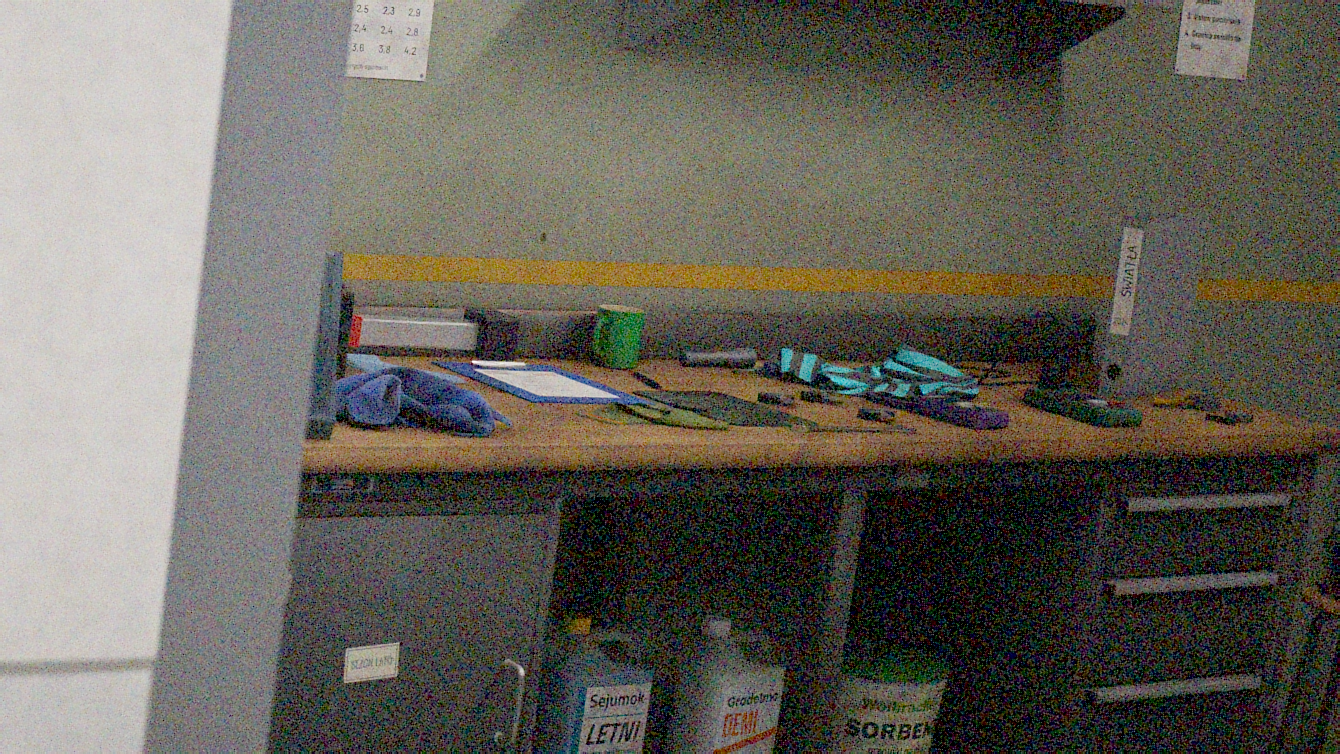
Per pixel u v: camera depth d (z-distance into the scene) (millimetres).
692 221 5949
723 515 6075
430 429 4998
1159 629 5773
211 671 2215
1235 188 6645
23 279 2048
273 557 2227
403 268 5657
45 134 2043
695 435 5184
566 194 5804
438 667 4995
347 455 4809
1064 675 5700
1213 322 6663
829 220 6107
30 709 2087
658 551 6011
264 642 2232
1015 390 5993
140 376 2097
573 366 5744
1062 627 5712
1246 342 6723
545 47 5743
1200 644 5835
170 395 2109
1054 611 5731
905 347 5917
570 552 5913
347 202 5586
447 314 5685
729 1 5927
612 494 5113
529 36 5723
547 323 5791
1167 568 5761
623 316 5748
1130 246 6001
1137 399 6033
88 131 2057
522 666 5073
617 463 5051
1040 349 6389
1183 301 6169
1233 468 5813
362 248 5613
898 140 6166
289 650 4860
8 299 2045
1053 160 6373
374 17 5562
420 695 4986
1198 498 5743
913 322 6213
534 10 5721
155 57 2073
